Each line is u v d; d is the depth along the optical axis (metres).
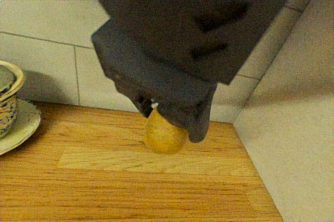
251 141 0.291
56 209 0.169
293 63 0.231
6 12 0.196
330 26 0.192
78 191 0.186
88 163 0.213
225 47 0.063
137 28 0.064
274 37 0.242
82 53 0.232
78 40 0.221
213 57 0.065
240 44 0.057
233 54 0.061
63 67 0.241
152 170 0.226
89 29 0.214
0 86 0.169
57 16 0.203
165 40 0.065
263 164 0.260
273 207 0.224
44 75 0.246
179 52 0.068
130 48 0.086
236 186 0.236
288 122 0.228
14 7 0.194
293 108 0.223
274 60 0.264
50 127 0.240
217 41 0.062
